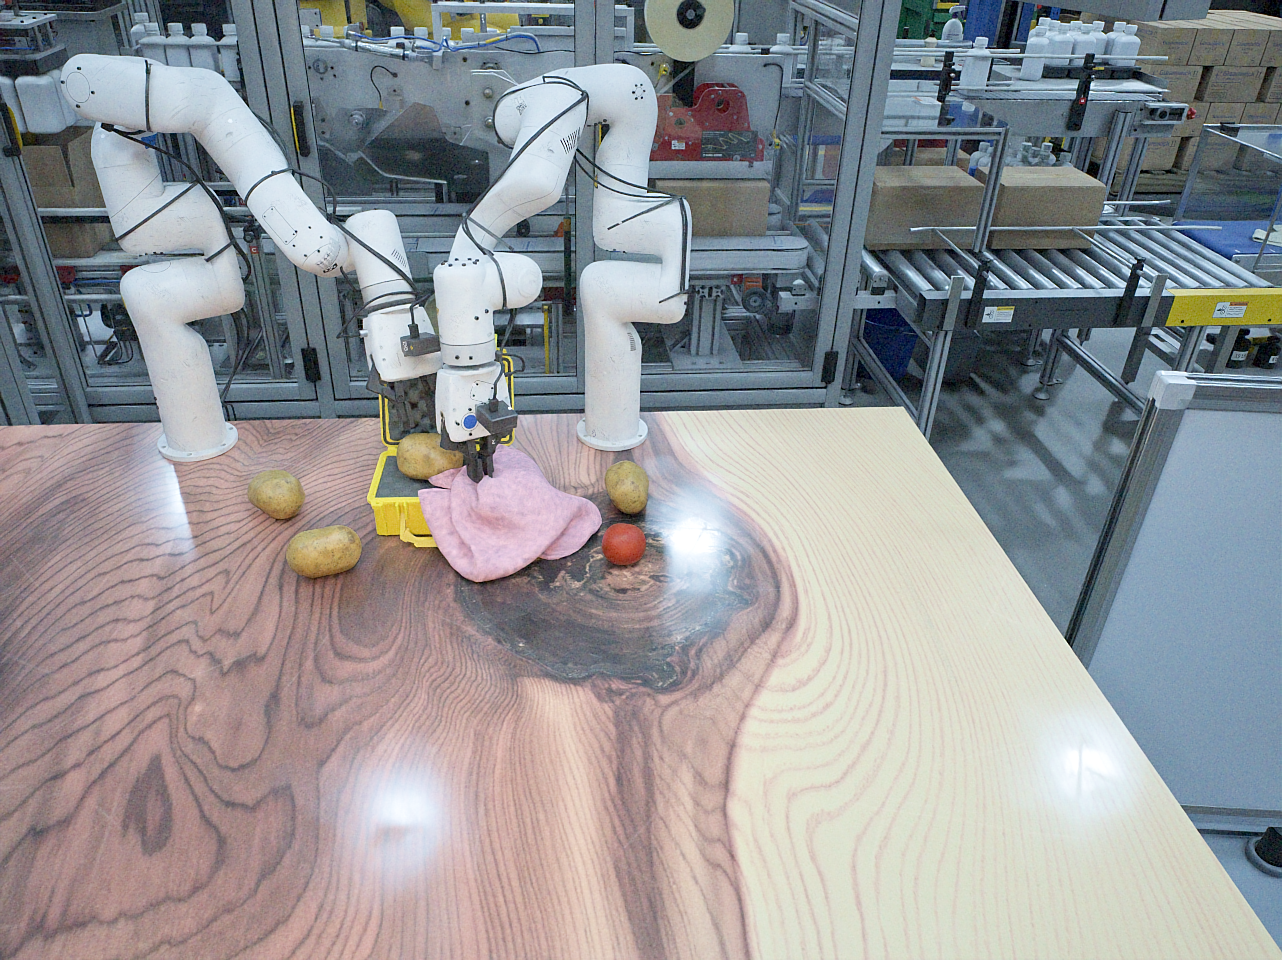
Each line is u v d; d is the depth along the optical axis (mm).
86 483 1523
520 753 1089
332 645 1228
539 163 1347
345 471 1576
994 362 4073
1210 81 5783
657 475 1596
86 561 1357
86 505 1472
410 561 1380
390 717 1128
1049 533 3017
